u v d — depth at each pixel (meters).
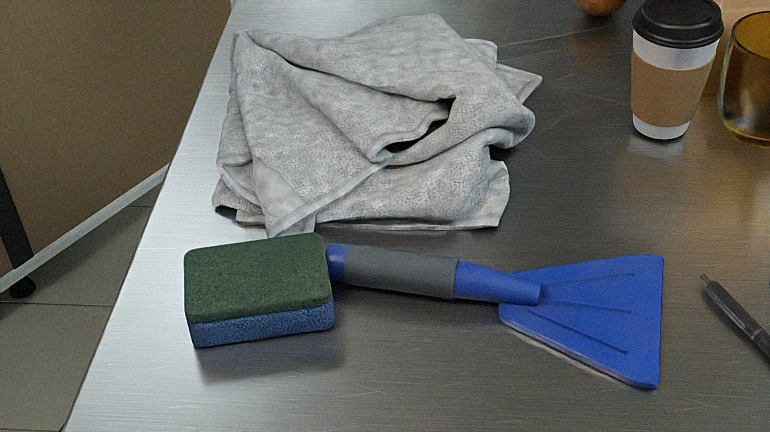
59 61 1.772
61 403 1.750
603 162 0.768
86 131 1.886
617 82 0.851
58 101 1.805
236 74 0.842
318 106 0.769
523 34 0.917
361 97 0.780
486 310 0.655
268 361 0.630
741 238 0.697
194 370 0.627
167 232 0.728
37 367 1.816
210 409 0.603
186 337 0.649
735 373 0.606
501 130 0.744
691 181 0.746
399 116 0.761
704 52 0.721
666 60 0.725
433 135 0.730
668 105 0.753
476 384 0.609
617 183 0.748
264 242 0.668
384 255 0.659
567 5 0.954
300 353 0.634
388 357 0.628
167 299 0.676
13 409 1.745
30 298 1.953
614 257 0.680
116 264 2.017
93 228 1.980
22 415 1.734
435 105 0.751
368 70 0.790
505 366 0.618
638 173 0.756
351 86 0.792
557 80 0.857
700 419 0.581
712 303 0.651
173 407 0.605
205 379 0.621
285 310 0.629
